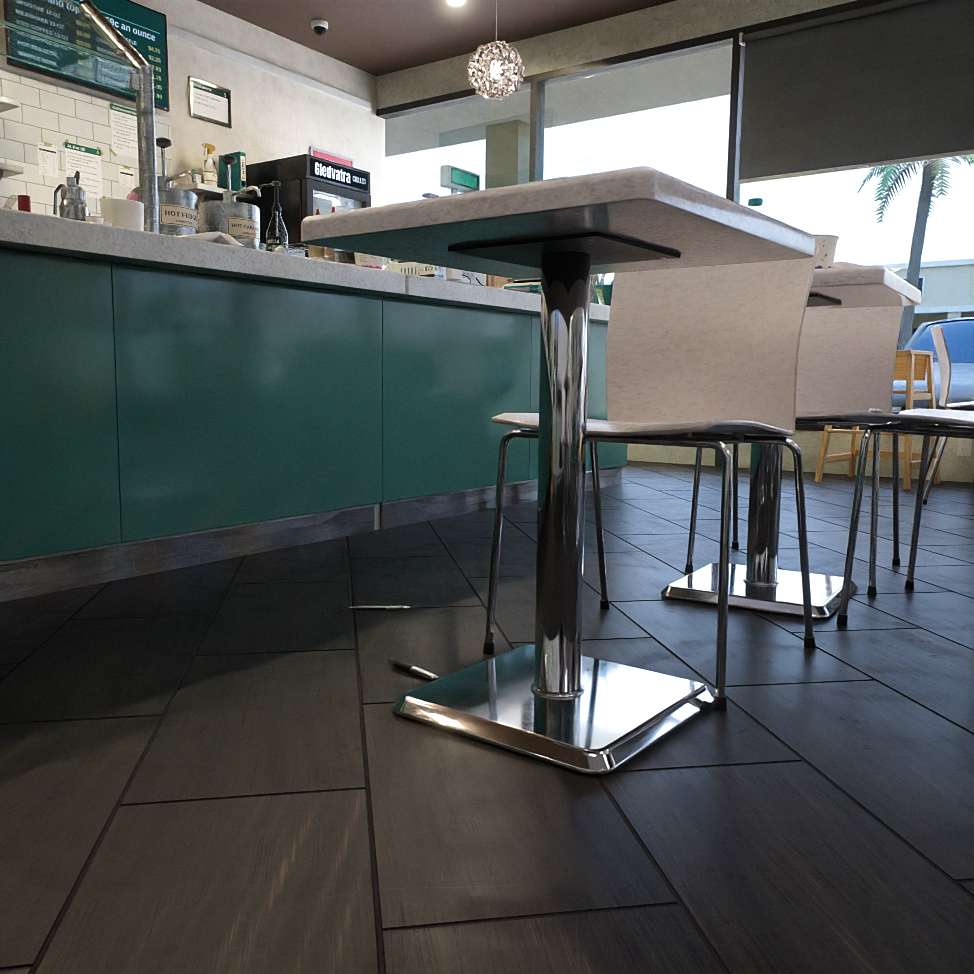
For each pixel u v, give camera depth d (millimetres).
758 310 1784
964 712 1464
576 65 6091
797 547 2914
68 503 2201
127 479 2326
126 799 1131
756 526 2233
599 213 1079
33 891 931
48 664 1657
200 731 1347
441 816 1092
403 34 6250
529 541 2968
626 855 1008
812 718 1427
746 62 5427
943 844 1045
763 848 1028
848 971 818
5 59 4837
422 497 3332
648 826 1074
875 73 5025
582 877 962
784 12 5295
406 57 6689
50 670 1623
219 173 5950
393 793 1151
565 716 1344
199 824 1069
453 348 3401
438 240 1298
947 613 2096
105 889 934
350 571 2482
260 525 2721
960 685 1595
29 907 903
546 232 1219
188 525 2487
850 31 5085
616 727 1304
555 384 1377
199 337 2473
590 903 915
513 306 3514
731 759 1267
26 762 1239
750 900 925
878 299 2143
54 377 2151
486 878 958
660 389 1905
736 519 2859
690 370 1865
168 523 2435
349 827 1063
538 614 1434
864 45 5048
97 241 2099
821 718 1428
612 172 1013
